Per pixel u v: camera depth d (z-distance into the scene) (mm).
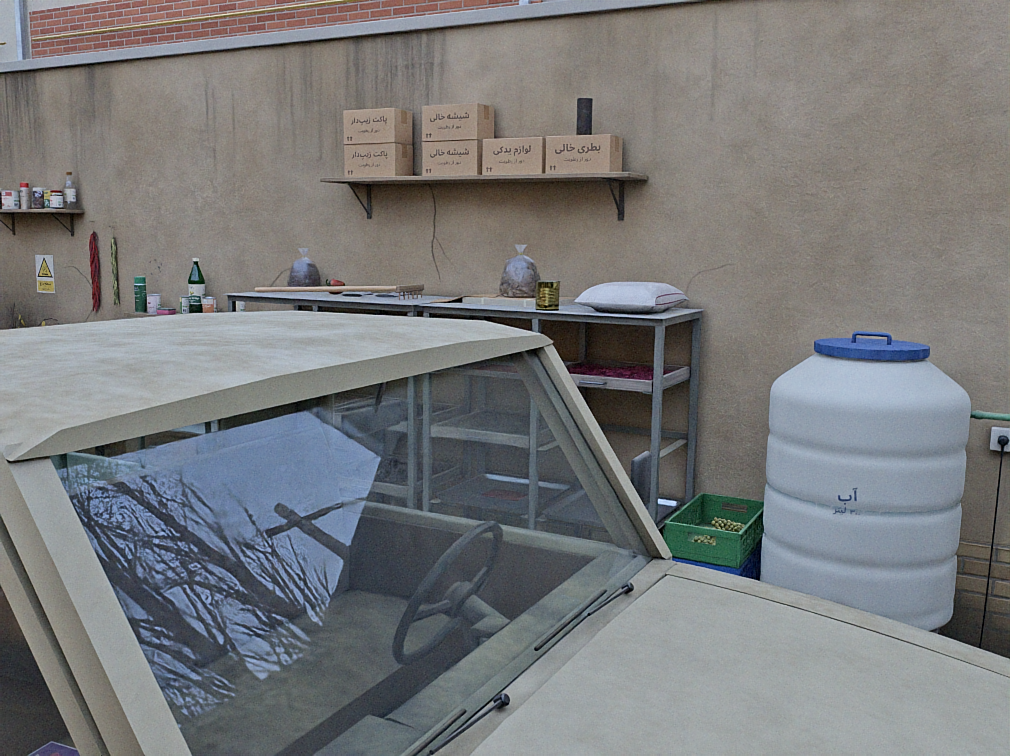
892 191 3696
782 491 3421
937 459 3194
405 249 4777
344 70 4813
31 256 6116
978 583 3728
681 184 4080
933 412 3151
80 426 1224
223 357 1617
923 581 3243
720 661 1806
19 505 1145
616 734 1525
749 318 4016
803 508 3330
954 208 3603
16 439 1182
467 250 4612
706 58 3964
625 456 4360
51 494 1169
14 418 1225
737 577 2300
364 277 4916
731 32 3904
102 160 5704
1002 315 3572
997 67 3479
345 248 4949
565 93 4275
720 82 3950
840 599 3274
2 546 1171
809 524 3314
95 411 1279
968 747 1623
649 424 4286
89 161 5757
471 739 1515
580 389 4369
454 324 2327
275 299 4514
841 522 3241
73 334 1912
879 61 3660
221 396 1441
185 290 5520
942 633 3814
